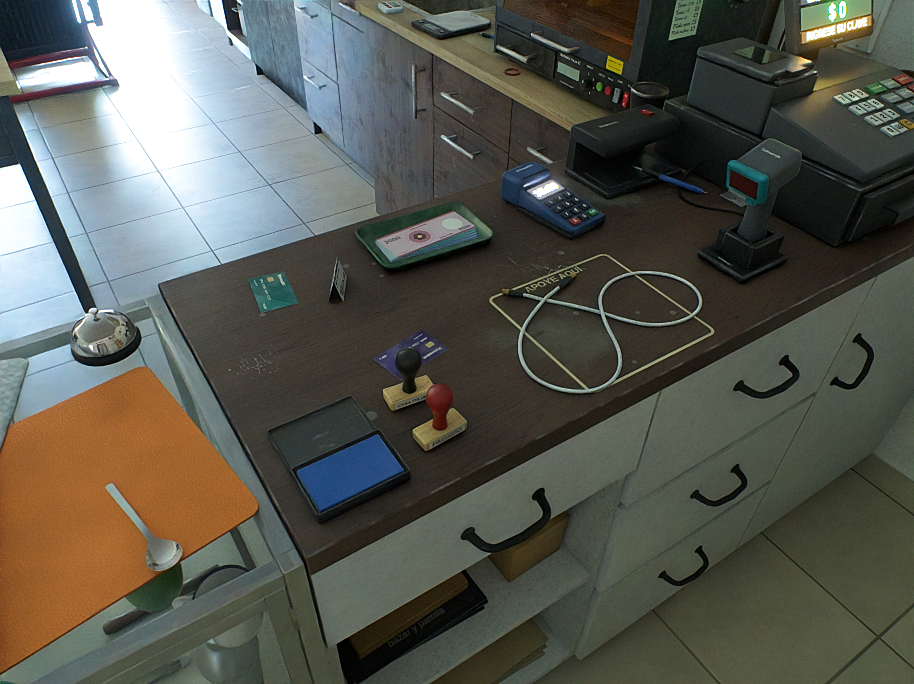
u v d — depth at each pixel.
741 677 1.528
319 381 0.862
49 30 4.089
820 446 1.549
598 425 0.872
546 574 1.249
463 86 1.966
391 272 1.042
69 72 4.203
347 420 0.810
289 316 0.959
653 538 1.258
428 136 2.240
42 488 0.729
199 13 5.146
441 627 1.155
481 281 1.029
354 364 0.887
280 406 0.829
